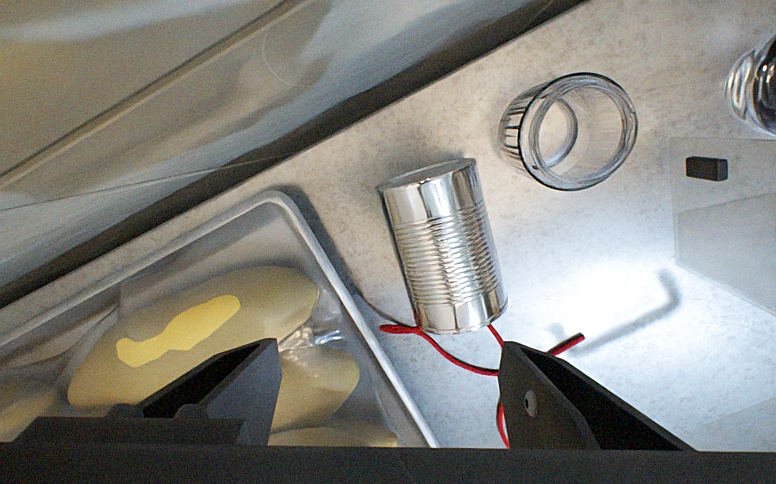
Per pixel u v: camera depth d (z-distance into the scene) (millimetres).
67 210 204
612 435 81
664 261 314
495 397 361
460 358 350
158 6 76
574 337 338
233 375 78
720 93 275
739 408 351
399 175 297
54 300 353
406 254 255
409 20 175
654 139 286
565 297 327
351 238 321
